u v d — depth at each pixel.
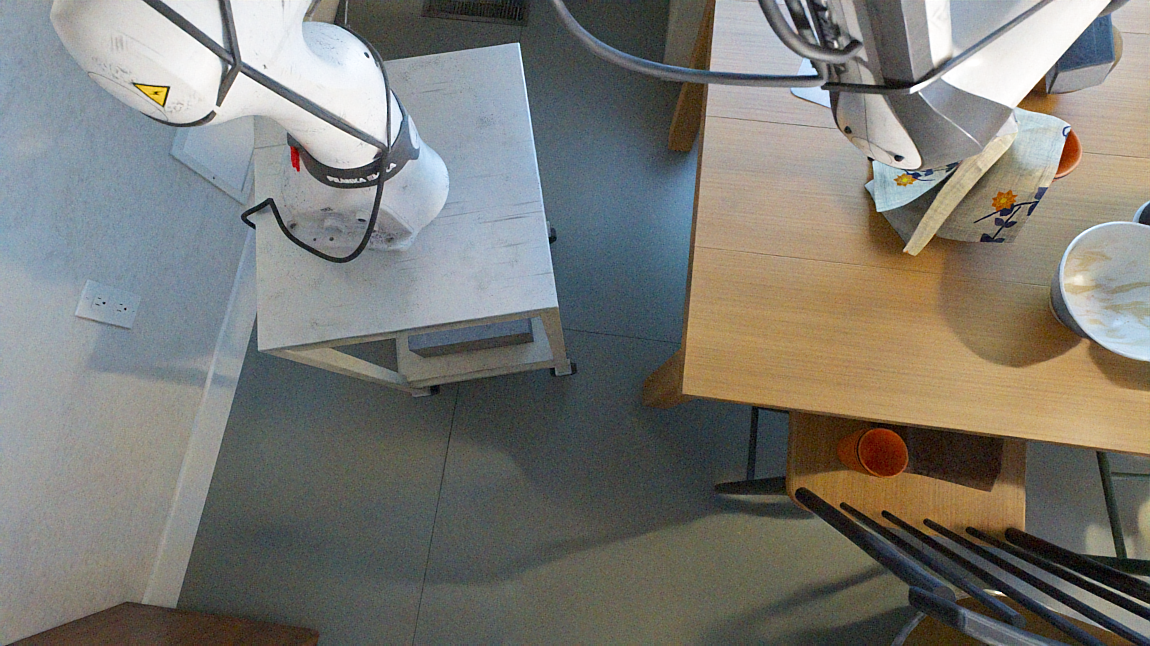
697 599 1.210
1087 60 0.356
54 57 0.836
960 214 0.578
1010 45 0.264
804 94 0.645
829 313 0.586
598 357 1.339
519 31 1.559
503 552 1.242
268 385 1.342
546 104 1.503
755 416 1.095
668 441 1.289
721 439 1.288
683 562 1.228
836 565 1.220
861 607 1.199
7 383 0.826
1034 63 0.271
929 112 0.274
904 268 0.596
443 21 1.573
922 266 0.596
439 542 1.250
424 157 0.613
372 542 1.253
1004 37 0.262
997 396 0.562
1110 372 0.565
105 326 0.976
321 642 1.208
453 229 0.664
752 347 0.580
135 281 1.027
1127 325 0.555
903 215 0.607
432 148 0.690
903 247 0.601
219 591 1.237
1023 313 0.582
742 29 0.670
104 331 0.976
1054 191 0.612
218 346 1.262
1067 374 0.566
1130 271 0.559
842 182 0.621
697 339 0.583
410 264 0.655
